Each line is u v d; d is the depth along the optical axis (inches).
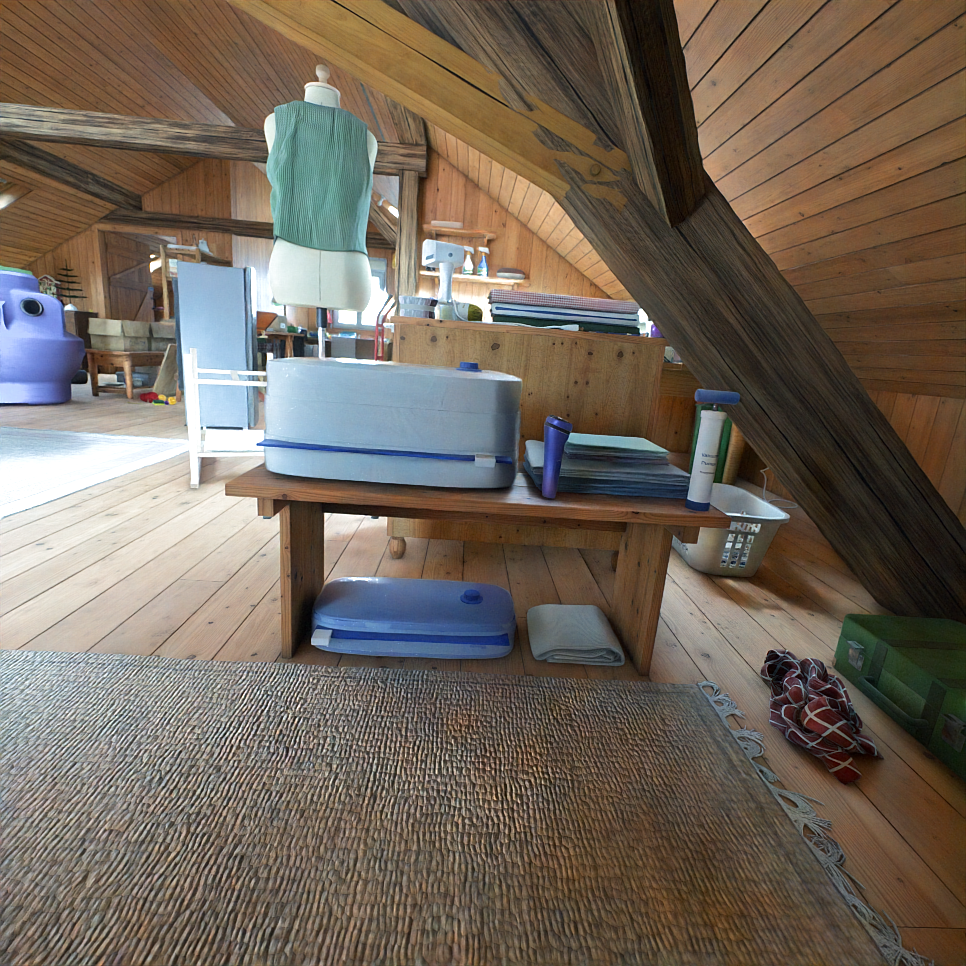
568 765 38.22
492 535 71.94
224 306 145.33
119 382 213.70
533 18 48.21
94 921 25.85
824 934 28.04
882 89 47.61
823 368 56.83
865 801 37.47
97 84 191.93
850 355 95.82
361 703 42.97
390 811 33.27
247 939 25.62
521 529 71.88
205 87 218.08
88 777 33.94
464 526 71.49
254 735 38.62
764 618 64.24
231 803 32.92
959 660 46.23
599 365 66.90
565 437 41.44
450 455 41.33
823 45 47.68
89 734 37.46
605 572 74.27
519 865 30.45
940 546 62.27
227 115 244.71
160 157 249.37
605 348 66.41
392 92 52.12
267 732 39.02
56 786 33.10
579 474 45.74
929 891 31.17
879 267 69.19
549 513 40.98
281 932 26.04
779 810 35.80
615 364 66.94
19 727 37.57
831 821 35.54
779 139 61.40
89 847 29.45
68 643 48.09
